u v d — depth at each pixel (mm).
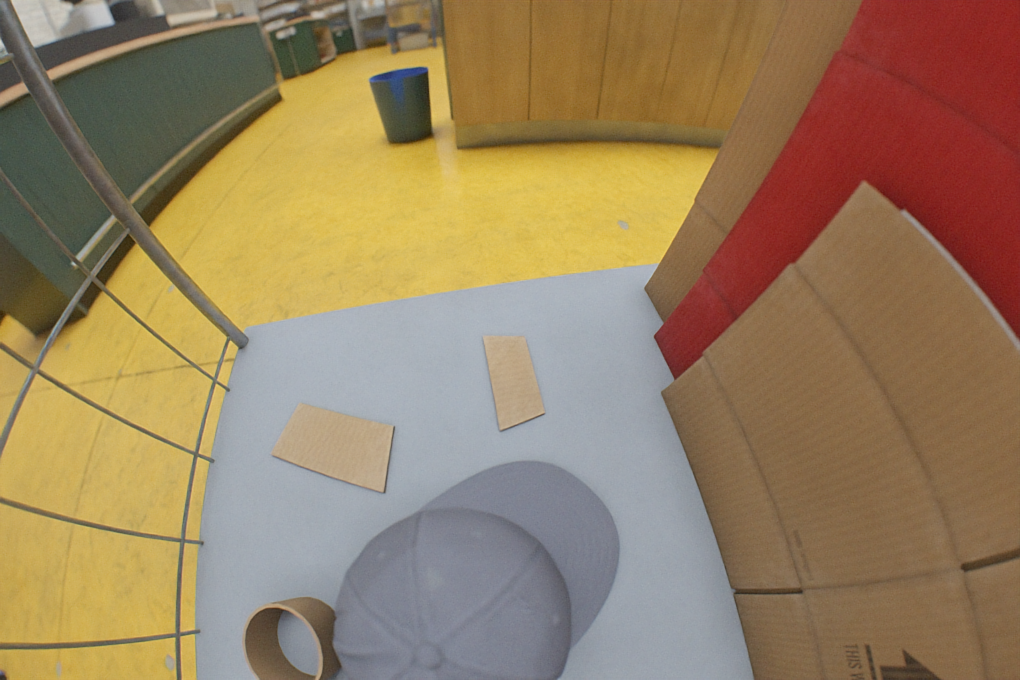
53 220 559
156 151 1093
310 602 195
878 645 62
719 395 246
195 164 1439
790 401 176
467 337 386
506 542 183
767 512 181
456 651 119
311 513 259
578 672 172
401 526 199
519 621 136
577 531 243
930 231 83
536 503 261
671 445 292
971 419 56
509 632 130
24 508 64
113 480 401
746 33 811
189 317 697
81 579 246
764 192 202
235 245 889
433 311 412
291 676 150
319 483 279
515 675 115
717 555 219
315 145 1396
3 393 484
